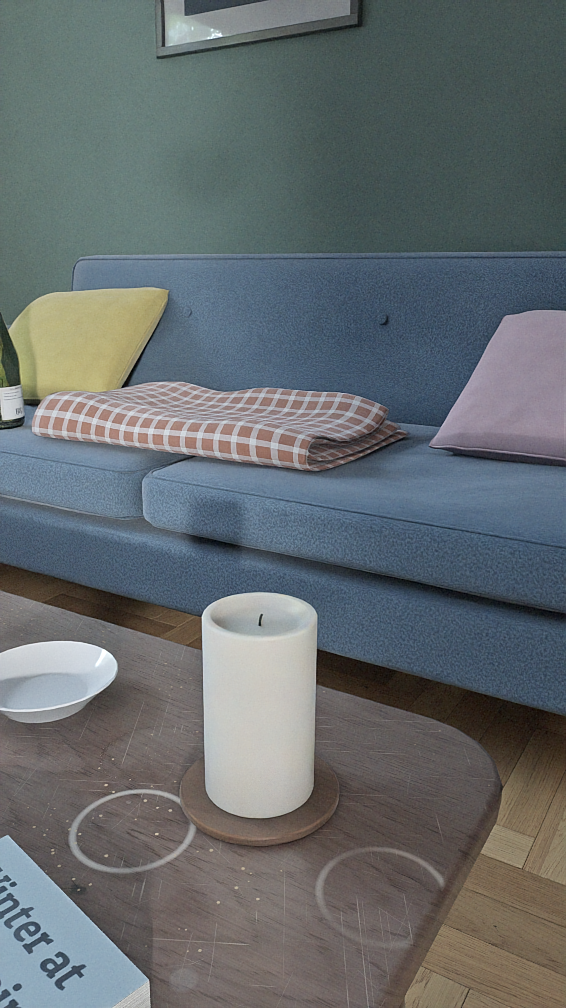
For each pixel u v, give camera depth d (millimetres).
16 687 614
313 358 1860
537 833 1094
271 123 2026
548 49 1665
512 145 1744
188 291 2015
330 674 1526
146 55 2170
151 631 1704
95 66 2265
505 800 1162
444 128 1810
